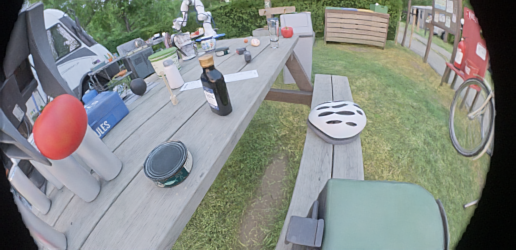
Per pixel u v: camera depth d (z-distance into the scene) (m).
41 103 1.351
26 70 0.053
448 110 0.939
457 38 0.798
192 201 0.211
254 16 4.095
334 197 0.116
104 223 0.162
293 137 1.200
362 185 0.115
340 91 0.866
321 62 2.366
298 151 1.079
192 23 5.016
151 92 0.565
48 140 0.053
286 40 0.880
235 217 0.783
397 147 0.883
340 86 0.911
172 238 0.172
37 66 0.059
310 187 0.458
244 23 4.349
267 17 3.707
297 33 1.498
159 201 0.201
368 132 1.079
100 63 2.211
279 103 1.613
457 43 0.839
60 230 0.118
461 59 0.766
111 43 5.140
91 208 0.181
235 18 4.359
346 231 0.091
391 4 2.241
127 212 0.184
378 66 1.999
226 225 0.748
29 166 0.155
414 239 0.059
